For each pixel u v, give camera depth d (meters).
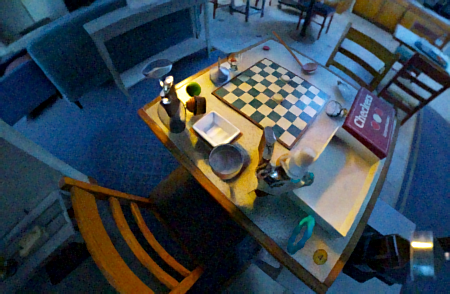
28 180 0.639
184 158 0.498
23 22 1.914
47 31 0.870
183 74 1.804
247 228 0.409
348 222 0.386
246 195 0.451
